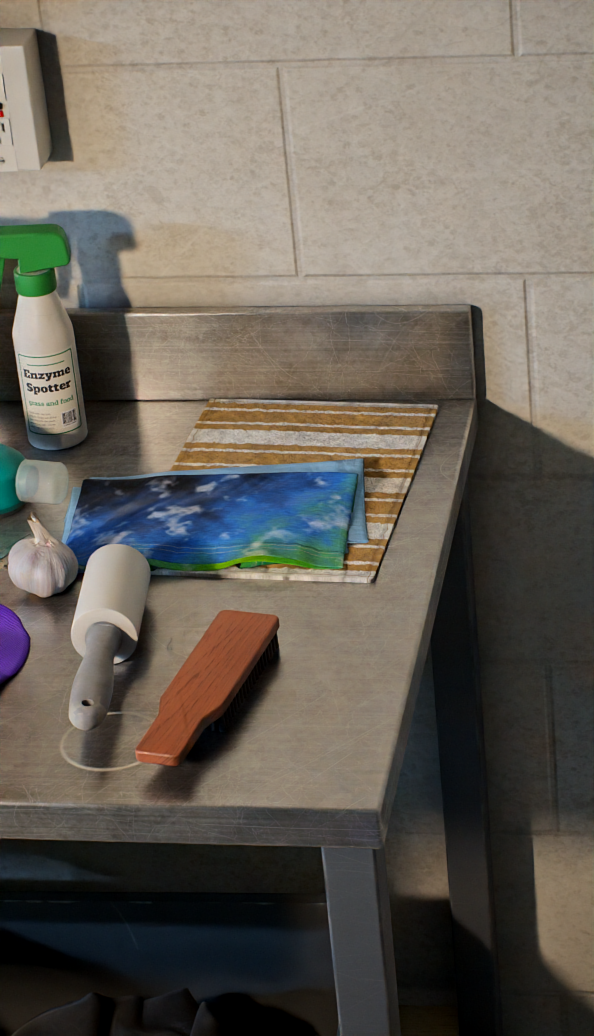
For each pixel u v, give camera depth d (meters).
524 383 2.477
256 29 2.347
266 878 2.809
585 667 2.619
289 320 2.464
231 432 2.451
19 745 2.049
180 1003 2.584
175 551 2.258
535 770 2.688
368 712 2.048
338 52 2.346
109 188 2.445
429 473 2.363
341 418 2.458
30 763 2.027
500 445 2.513
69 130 2.422
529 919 2.782
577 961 2.799
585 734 2.658
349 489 2.318
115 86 2.394
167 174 2.429
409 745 2.697
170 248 2.465
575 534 2.547
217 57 2.365
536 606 2.594
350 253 2.439
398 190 2.401
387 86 2.354
